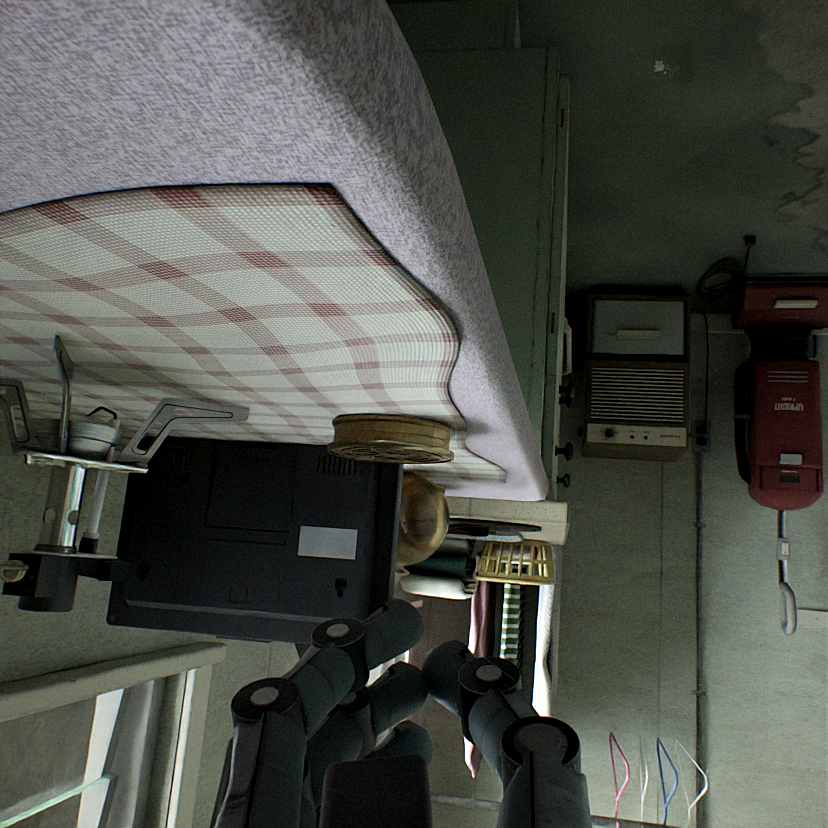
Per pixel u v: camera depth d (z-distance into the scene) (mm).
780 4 1246
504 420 386
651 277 2430
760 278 2323
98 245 188
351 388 330
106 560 336
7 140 142
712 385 2668
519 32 1353
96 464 332
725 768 2400
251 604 497
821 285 2282
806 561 2491
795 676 2423
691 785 2406
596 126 1629
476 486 724
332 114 126
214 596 501
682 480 2615
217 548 508
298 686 166
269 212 161
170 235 178
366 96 126
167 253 190
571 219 2071
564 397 2750
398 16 1308
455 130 1240
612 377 2429
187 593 505
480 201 1204
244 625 507
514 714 177
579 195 1935
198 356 292
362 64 122
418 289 201
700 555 2532
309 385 330
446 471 613
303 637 499
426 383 309
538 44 1387
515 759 163
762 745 2396
